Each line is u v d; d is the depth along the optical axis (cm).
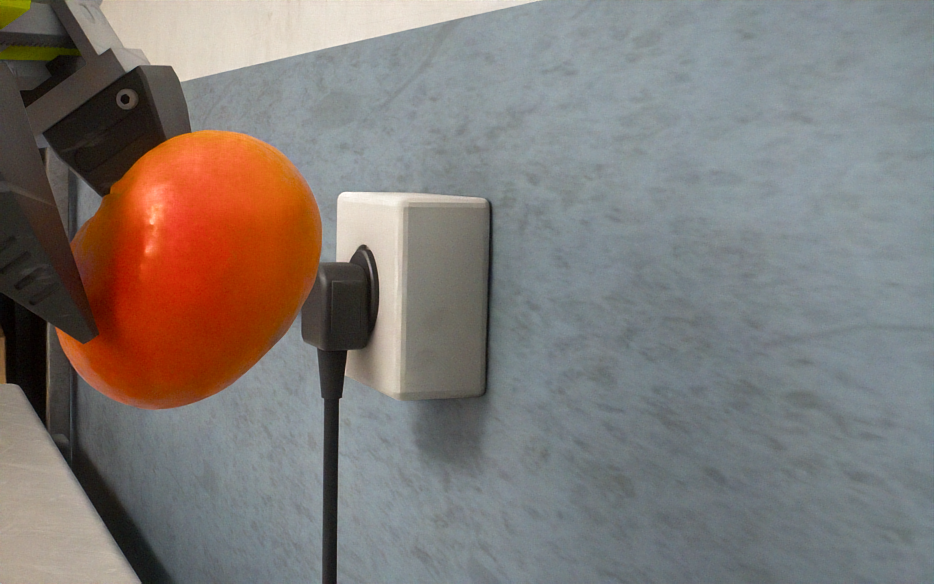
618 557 48.0
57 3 36.2
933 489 33.5
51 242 28.3
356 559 74.0
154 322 29.6
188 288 29.5
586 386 50.0
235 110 97.0
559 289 51.8
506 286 56.1
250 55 93.1
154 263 29.4
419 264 56.0
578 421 50.6
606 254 48.5
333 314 57.2
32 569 90.2
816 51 37.5
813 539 37.9
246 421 95.3
